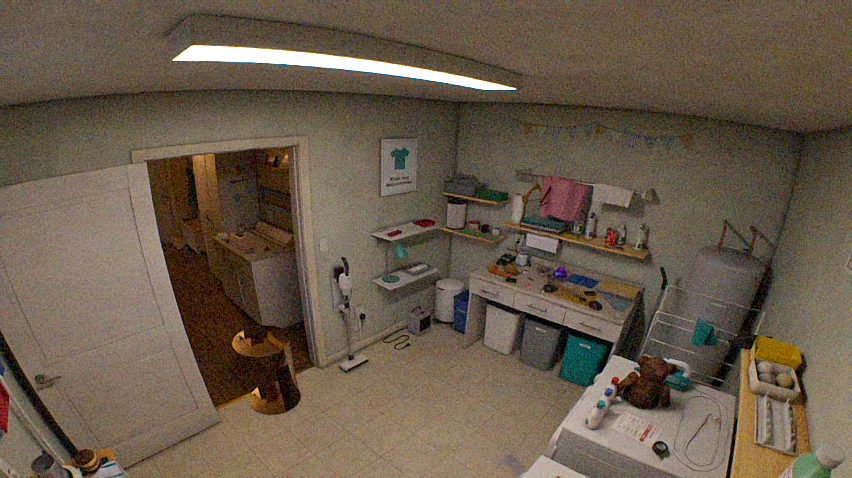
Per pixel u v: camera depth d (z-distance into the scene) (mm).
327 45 747
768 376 889
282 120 2186
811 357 896
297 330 3607
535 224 2959
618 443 1201
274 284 3415
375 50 844
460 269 3926
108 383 1640
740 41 479
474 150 3406
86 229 1440
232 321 3687
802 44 389
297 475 1953
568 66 1066
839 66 415
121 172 1515
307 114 2300
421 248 3590
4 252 1134
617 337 2331
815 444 621
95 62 742
